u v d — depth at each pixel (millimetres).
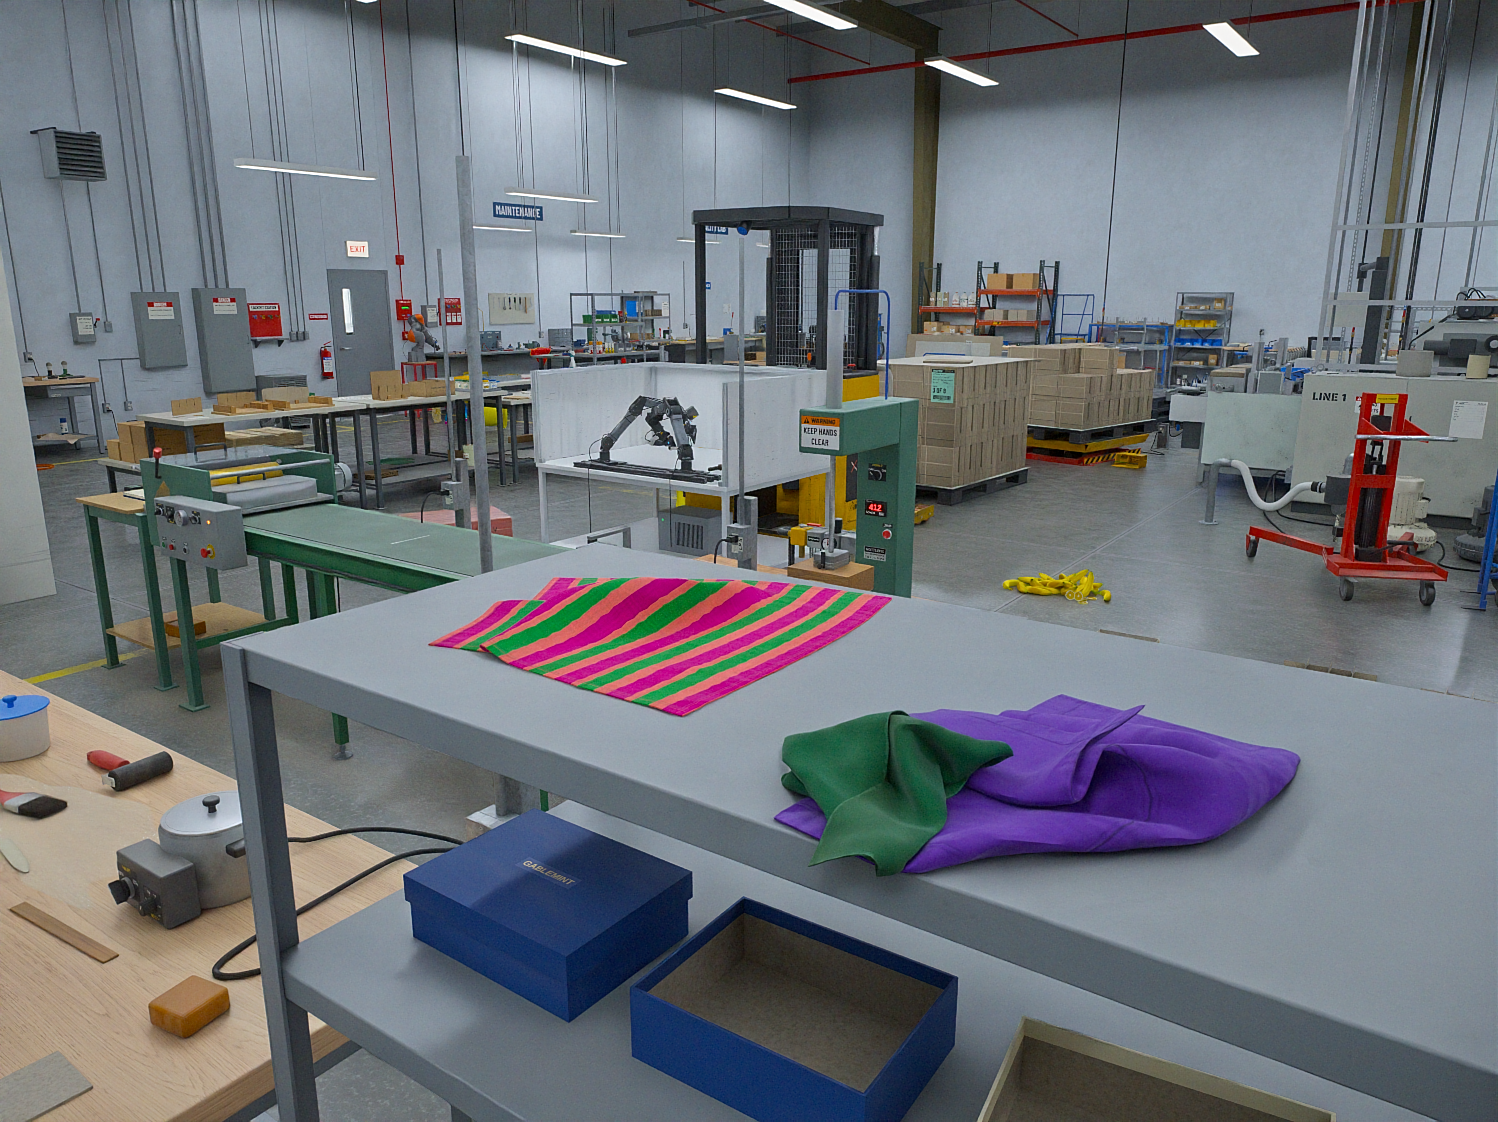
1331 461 8678
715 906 1037
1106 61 20219
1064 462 11509
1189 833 547
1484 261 17492
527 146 17464
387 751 4254
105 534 8077
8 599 6258
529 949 879
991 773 604
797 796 612
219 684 4980
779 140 23188
